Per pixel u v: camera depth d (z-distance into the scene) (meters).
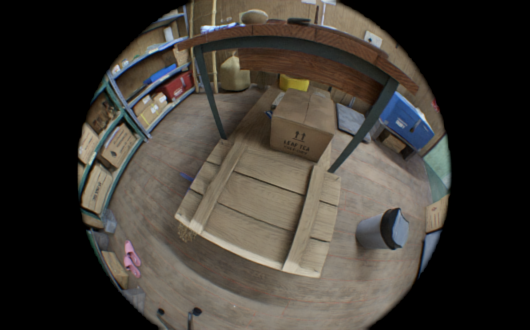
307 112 0.555
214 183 0.435
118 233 0.558
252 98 1.329
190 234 0.654
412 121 0.566
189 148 0.982
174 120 1.204
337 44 0.142
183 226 0.684
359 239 0.610
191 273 0.540
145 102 0.901
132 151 0.905
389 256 0.514
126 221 0.634
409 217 0.632
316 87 1.292
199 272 0.551
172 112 1.303
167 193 0.787
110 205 0.672
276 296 0.496
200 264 0.577
